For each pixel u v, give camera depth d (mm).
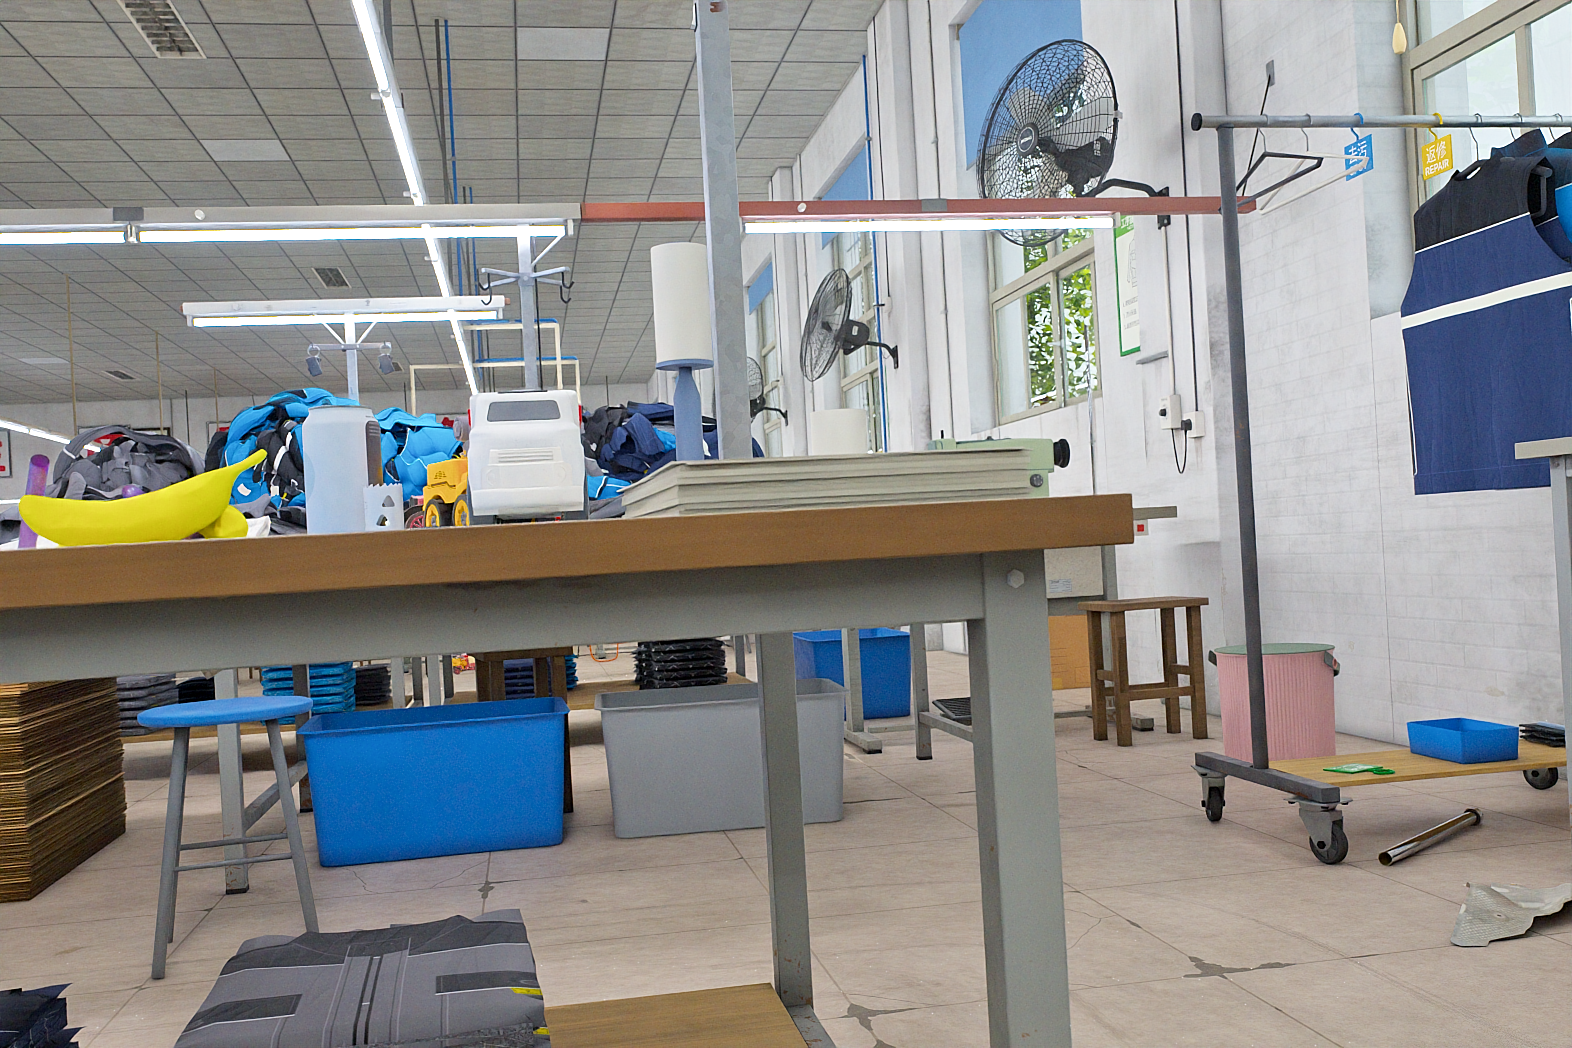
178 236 4031
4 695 3136
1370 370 4253
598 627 811
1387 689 4257
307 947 1370
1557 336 2930
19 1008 1323
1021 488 850
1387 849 2790
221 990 1251
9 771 3138
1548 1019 1895
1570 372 2903
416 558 753
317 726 3566
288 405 5097
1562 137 3147
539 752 3403
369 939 1397
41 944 2746
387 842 3336
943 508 805
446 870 3213
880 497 830
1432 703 4047
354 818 3317
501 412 1145
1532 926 2319
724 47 1649
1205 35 4994
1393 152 4262
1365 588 4340
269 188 12381
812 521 792
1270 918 2452
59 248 14135
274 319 5748
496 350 22463
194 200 12635
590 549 769
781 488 818
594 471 5176
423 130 10987
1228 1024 1944
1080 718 5226
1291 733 3764
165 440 5385
